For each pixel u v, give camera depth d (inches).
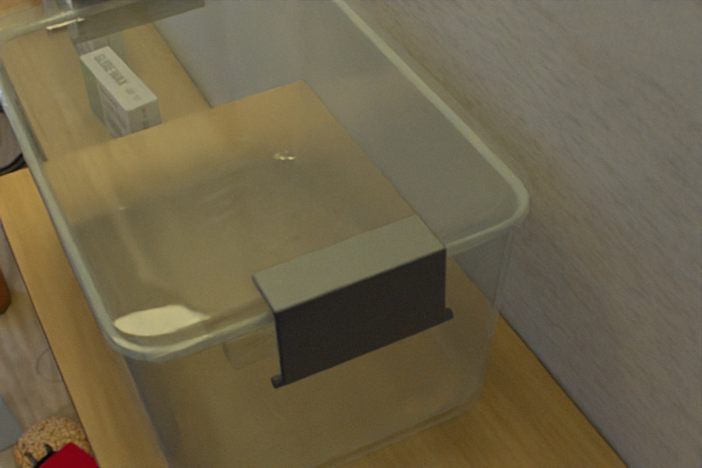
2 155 77.87
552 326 23.72
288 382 18.61
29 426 60.05
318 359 18.60
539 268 23.39
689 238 18.12
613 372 21.94
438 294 19.01
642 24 17.35
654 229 18.98
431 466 22.69
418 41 25.07
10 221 28.78
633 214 19.42
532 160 22.12
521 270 24.20
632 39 17.72
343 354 18.82
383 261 18.22
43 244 28.07
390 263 18.19
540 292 23.71
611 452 22.74
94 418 23.91
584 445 22.91
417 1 24.42
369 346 19.00
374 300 18.35
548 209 22.19
